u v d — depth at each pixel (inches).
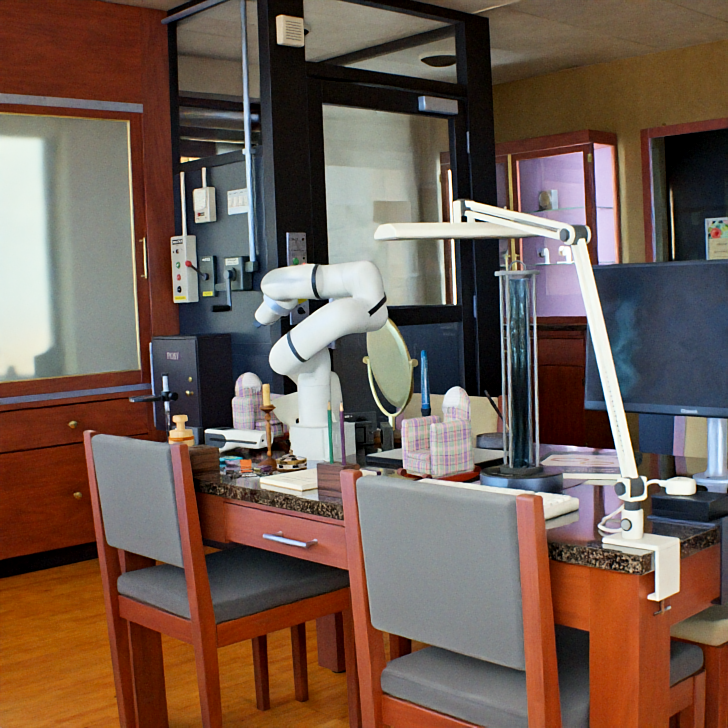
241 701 115.92
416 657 74.69
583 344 240.98
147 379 188.13
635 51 238.11
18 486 171.11
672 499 66.92
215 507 90.38
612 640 61.28
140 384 186.97
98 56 178.91
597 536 63.97
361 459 98.07
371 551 70.08
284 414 110.60
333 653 122.57
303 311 172.36
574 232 64.82
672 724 101.93
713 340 75.63
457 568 64.39
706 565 65.23
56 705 115.41
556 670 61.32
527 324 80.80
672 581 60.66
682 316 77.57
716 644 78.22
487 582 62.71
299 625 114.54
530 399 81.10
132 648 103.44
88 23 177.28
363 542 70.58
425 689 69.54
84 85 177.32
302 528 81.87
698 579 64.60
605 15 204.25
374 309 94.51
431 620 66.90
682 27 214.69
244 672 125.25
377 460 95.94
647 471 85.03
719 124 227.40
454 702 67.54
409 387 106.96
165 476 88.85
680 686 71.68
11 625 145.71
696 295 76.74
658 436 155.07
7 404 169.09
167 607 93.71
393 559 68.59
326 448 98.64
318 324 93.06
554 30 216.34
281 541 81.58
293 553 82.97
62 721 110.75
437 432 82.49
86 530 179.92
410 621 68.40
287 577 97.85
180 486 87.51
